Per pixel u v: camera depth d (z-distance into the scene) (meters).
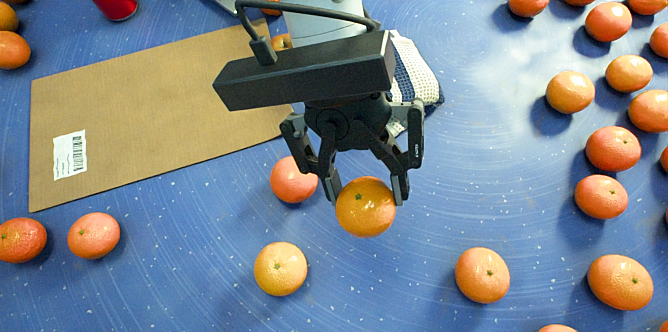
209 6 0.662
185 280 0.476
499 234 0.495
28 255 0.462
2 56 0.571
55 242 0.497
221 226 0.504
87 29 0.645
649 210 0.505
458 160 0.538
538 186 0.521
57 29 0.647
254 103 0.245
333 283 0.473
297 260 0.438
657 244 0.487
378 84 0.211
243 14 0.207
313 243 0.493
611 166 0.493
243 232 0.500
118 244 0.495
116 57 0.620
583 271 0.475
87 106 0.578
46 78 0.601
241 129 0.558
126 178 0.529
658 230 0.494
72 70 0.606
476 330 0.449
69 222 0.508
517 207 0.509
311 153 0.365
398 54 0.562
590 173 0.528
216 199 0.519
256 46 0.222
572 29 0.632
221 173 0.534
